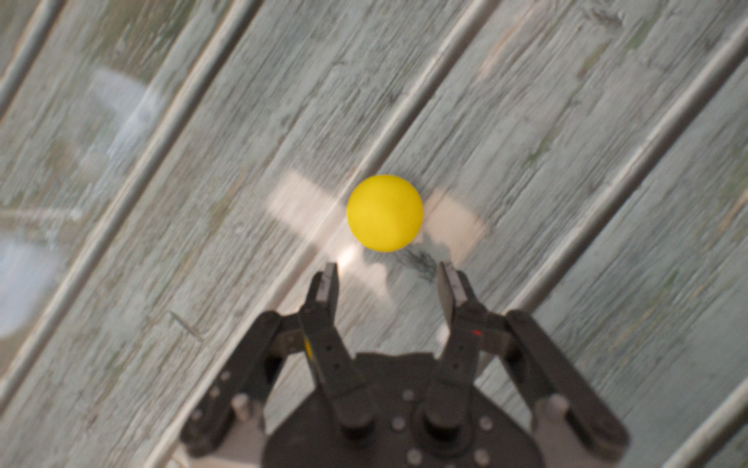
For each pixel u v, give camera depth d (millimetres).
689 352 275
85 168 340
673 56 268
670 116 270
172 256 332
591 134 278
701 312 273
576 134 279
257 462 96
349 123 304
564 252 284
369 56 299
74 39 336
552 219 285
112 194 338
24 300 356
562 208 283
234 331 327
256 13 311
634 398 282
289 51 308
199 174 324
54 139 344
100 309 345
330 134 306
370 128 301
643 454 283
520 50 282
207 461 97
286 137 312
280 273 318
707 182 268
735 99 263
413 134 297
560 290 286
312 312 144
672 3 266
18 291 357
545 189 284
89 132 338
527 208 287
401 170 299
